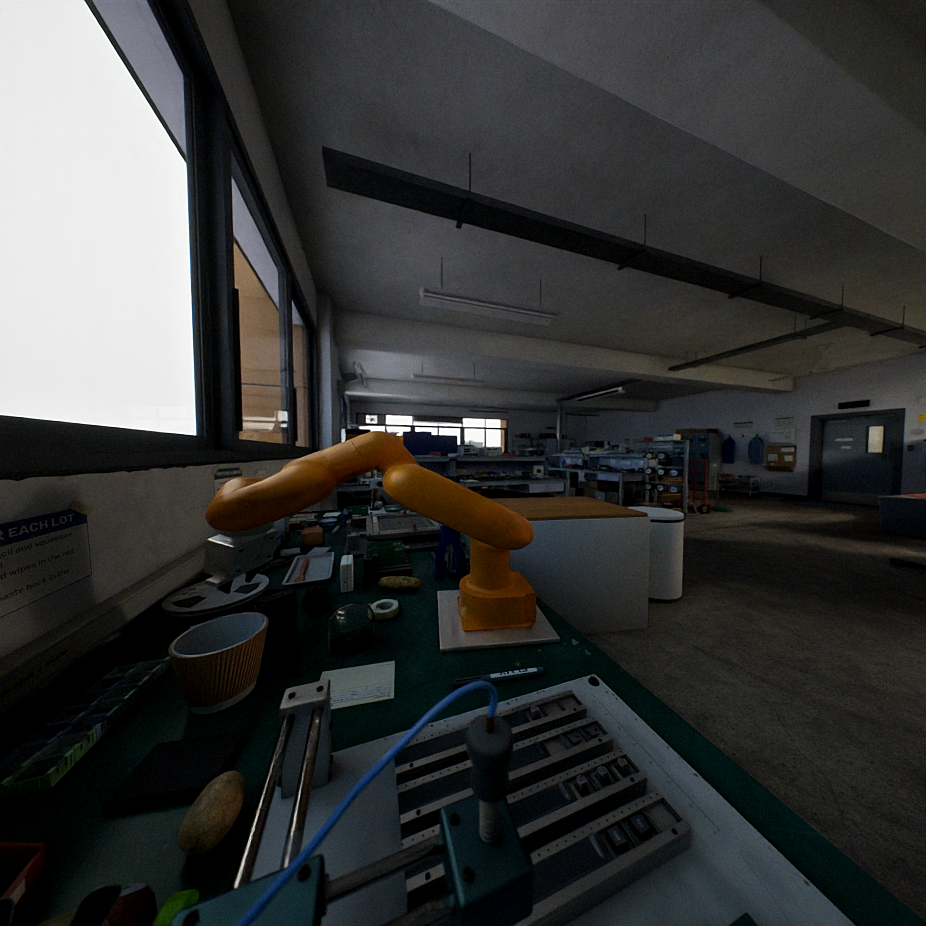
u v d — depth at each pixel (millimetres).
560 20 851
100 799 283
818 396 5609
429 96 1288
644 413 9114
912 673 1233
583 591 1485
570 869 219
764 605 1785
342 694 405
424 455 3415
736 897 213
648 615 1675
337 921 202
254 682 416
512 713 346
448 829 168
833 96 1032
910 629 1542
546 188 1735
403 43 1121
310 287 2527
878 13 1015
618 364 4465
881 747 923
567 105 1321
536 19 849
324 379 2892
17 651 378
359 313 3259
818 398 5609
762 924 201
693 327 3651
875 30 1013
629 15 841
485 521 446
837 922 202
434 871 215
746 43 898
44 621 417
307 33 1095
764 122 1113
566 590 1470
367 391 6101
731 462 6895
